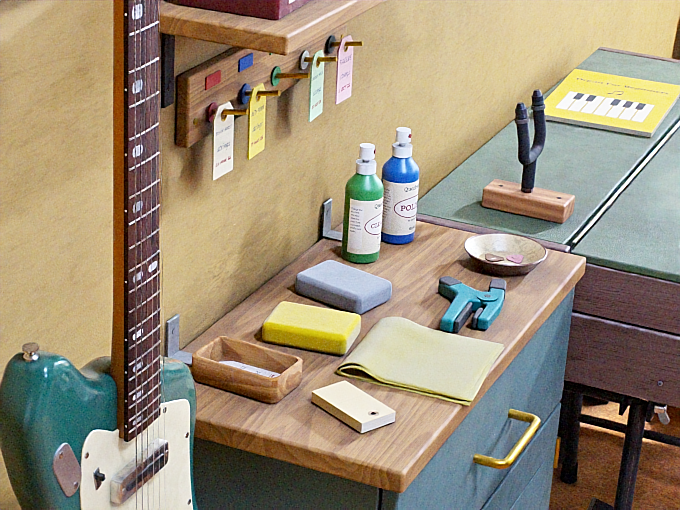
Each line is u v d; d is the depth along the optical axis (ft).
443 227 7.408
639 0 11.665
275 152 6.634
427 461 5.695
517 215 7.719
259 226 6.641
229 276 6.482
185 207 6.023
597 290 7.380
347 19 5.552
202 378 5.952
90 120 5.301
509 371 6.528
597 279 7.362
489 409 6.377
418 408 5.890
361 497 5.617
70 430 4.513
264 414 5.791
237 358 6.092
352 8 5.572
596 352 7.474
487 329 6.497
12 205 4.994
